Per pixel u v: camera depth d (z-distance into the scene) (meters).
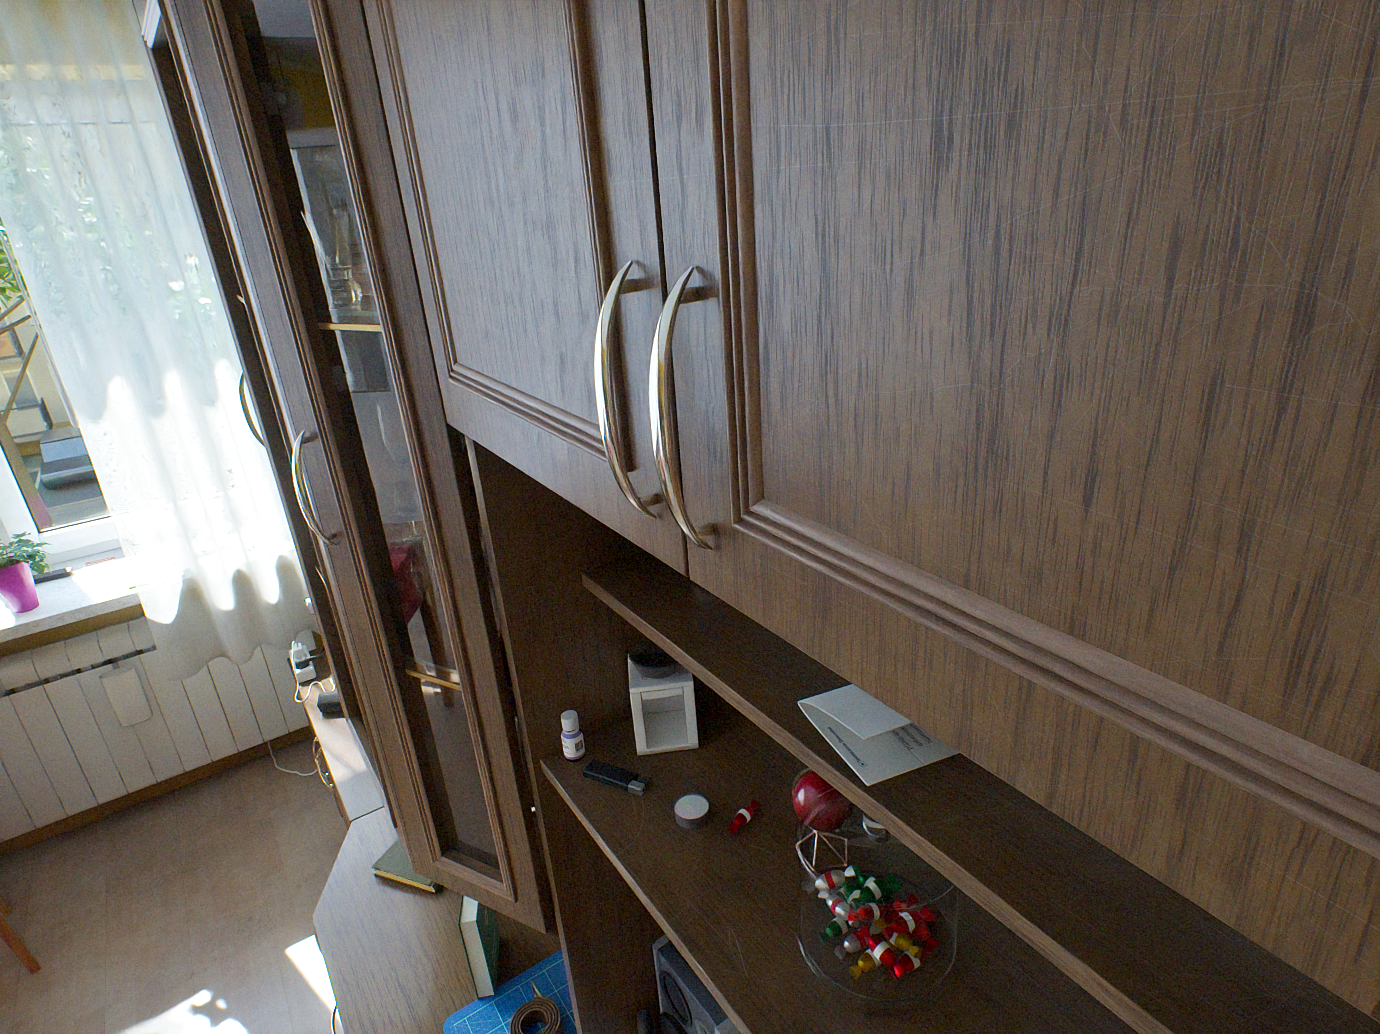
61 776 2.494
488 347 0.644
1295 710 0.209
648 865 0.818
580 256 0.469
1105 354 0.224
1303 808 0.210
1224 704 0.224
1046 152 0.223
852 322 0.302
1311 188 0.176
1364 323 0.175
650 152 0.381
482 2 0.483
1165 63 0.193
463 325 0.680
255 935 2.216
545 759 0.978
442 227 0.655
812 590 0.370
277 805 2.679
